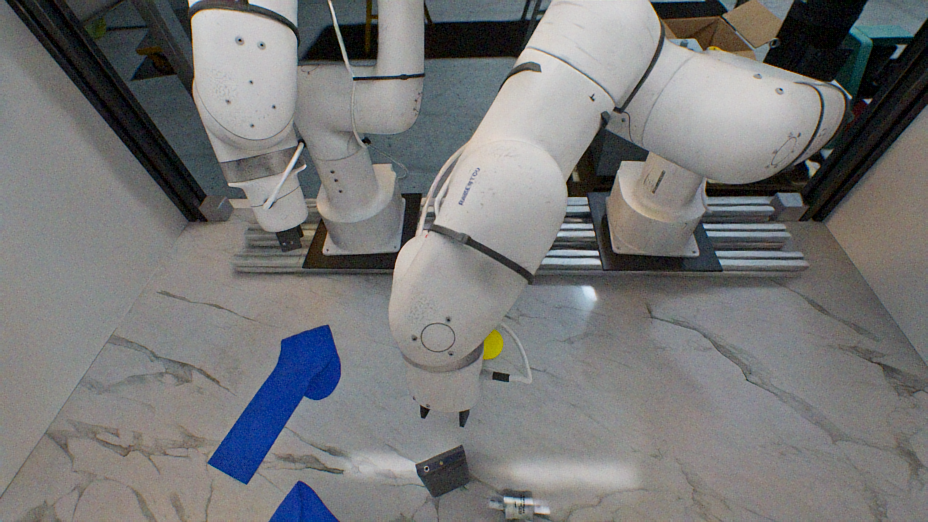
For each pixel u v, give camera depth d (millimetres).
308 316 635
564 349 576
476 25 3104
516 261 254
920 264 542
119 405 558
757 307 603
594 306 619
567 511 451
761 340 569
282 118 344
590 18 252
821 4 1310
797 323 583
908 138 558
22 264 513
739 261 622
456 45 2894
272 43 322
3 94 492
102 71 583
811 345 560
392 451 501
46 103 539
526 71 273
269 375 575
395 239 675
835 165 641
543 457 488
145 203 693
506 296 264
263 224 406
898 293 571
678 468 472
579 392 536
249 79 319
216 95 315
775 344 564
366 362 580
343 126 500
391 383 558
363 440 511
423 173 1981
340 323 624
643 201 597
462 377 351
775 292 618
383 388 554
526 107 271
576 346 578
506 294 264
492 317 270
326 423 527
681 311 605
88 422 545
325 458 500
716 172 302
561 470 478
